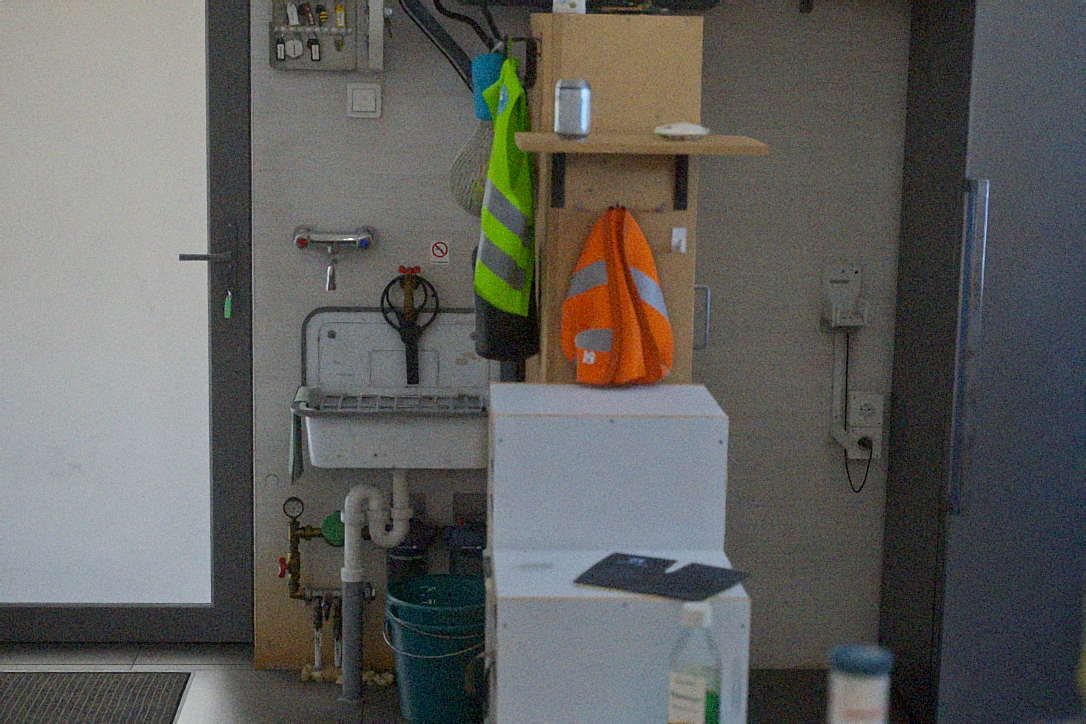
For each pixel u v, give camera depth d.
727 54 4.840
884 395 5.017
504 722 3.412
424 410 4.926
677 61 3.949
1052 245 4.345
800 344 4.980
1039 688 4.527
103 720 4.664
